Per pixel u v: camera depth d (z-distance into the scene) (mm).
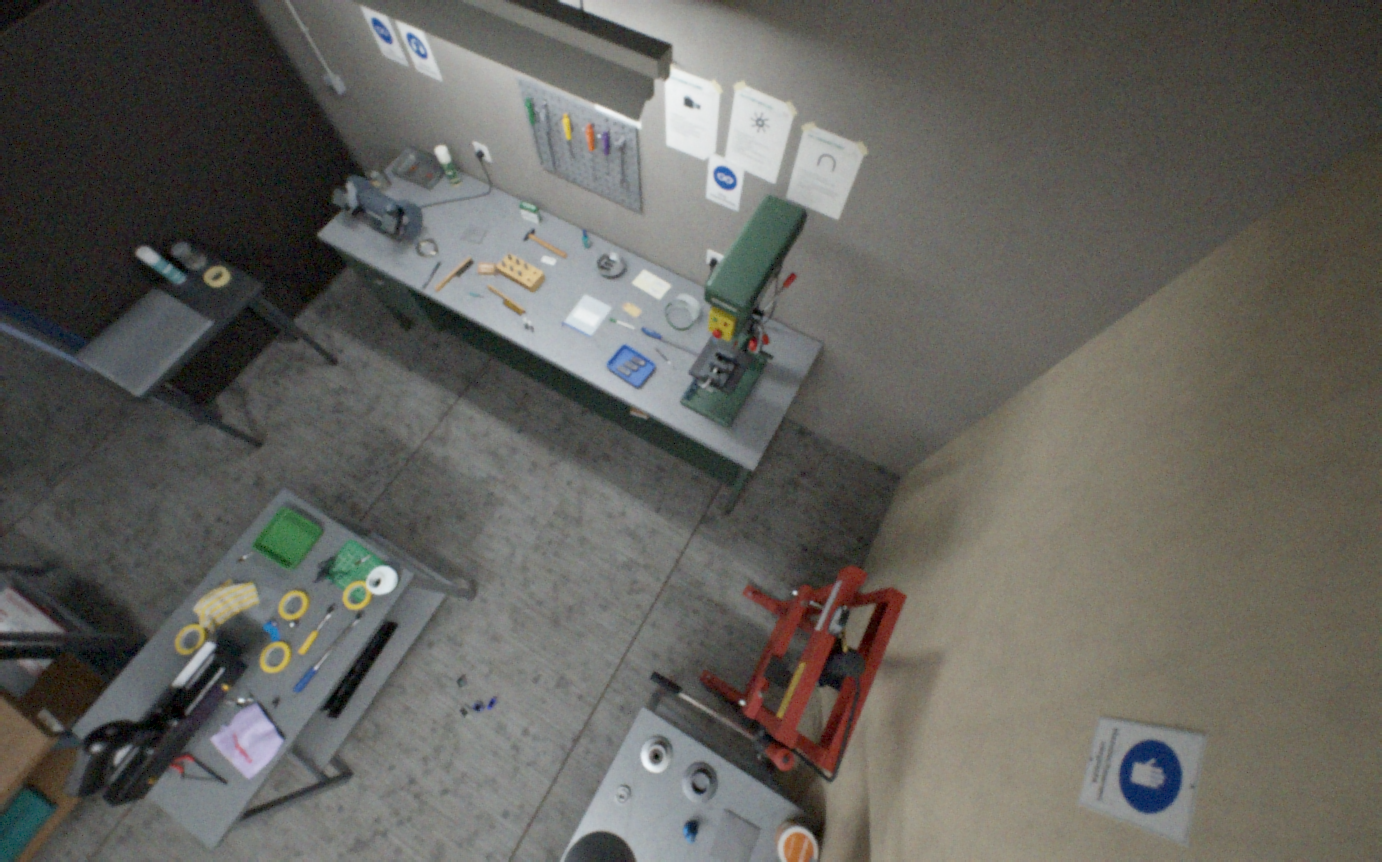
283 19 2624
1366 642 660
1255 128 1150
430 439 3312
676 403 2416
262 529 2248
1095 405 1544
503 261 2600
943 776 1332
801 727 2604
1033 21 1192
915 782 1435
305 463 3251
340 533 2243
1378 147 1039
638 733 1932
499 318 2578
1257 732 723
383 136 3058
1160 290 1527
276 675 2042
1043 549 1423
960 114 1424
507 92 2240
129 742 1613
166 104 2473
